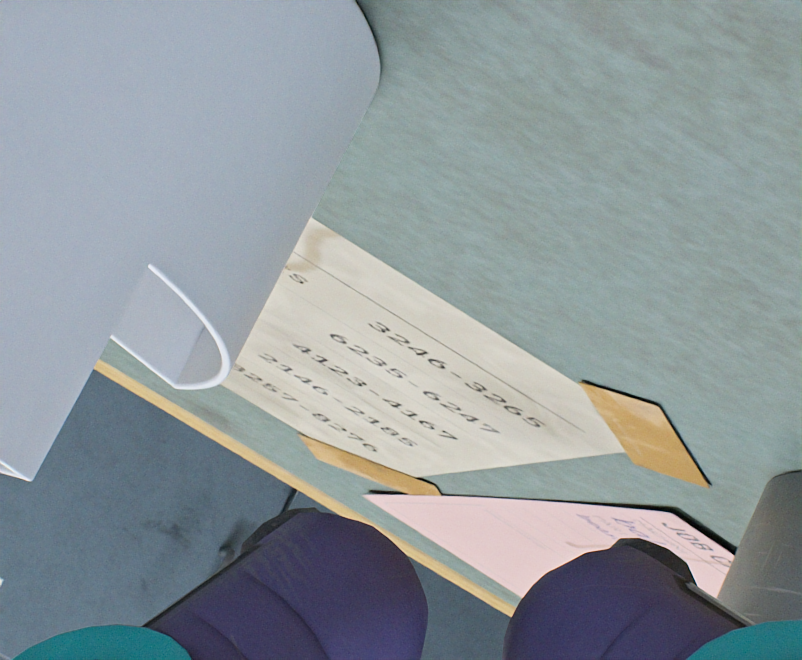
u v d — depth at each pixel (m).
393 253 0.611
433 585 3.401
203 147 0.451
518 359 0.642
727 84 0.438
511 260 0.576
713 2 0.412
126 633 0.146
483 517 0.821
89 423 3.211
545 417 0.680
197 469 3.268
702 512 0.697
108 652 0.145
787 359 0.552
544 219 0.541
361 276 0.639
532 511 0.783
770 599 0.602
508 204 0.543
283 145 0.469
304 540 0.152
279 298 0.693
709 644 0.151
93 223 0.436
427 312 0.641
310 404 0.790
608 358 0.609
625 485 0.708
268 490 3.309
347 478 0.866
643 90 0.456
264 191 0.468
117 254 0.440
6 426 0.427
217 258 0.460
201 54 0.448
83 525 3.196
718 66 0.433
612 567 0.159
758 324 0.540
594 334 0.597
